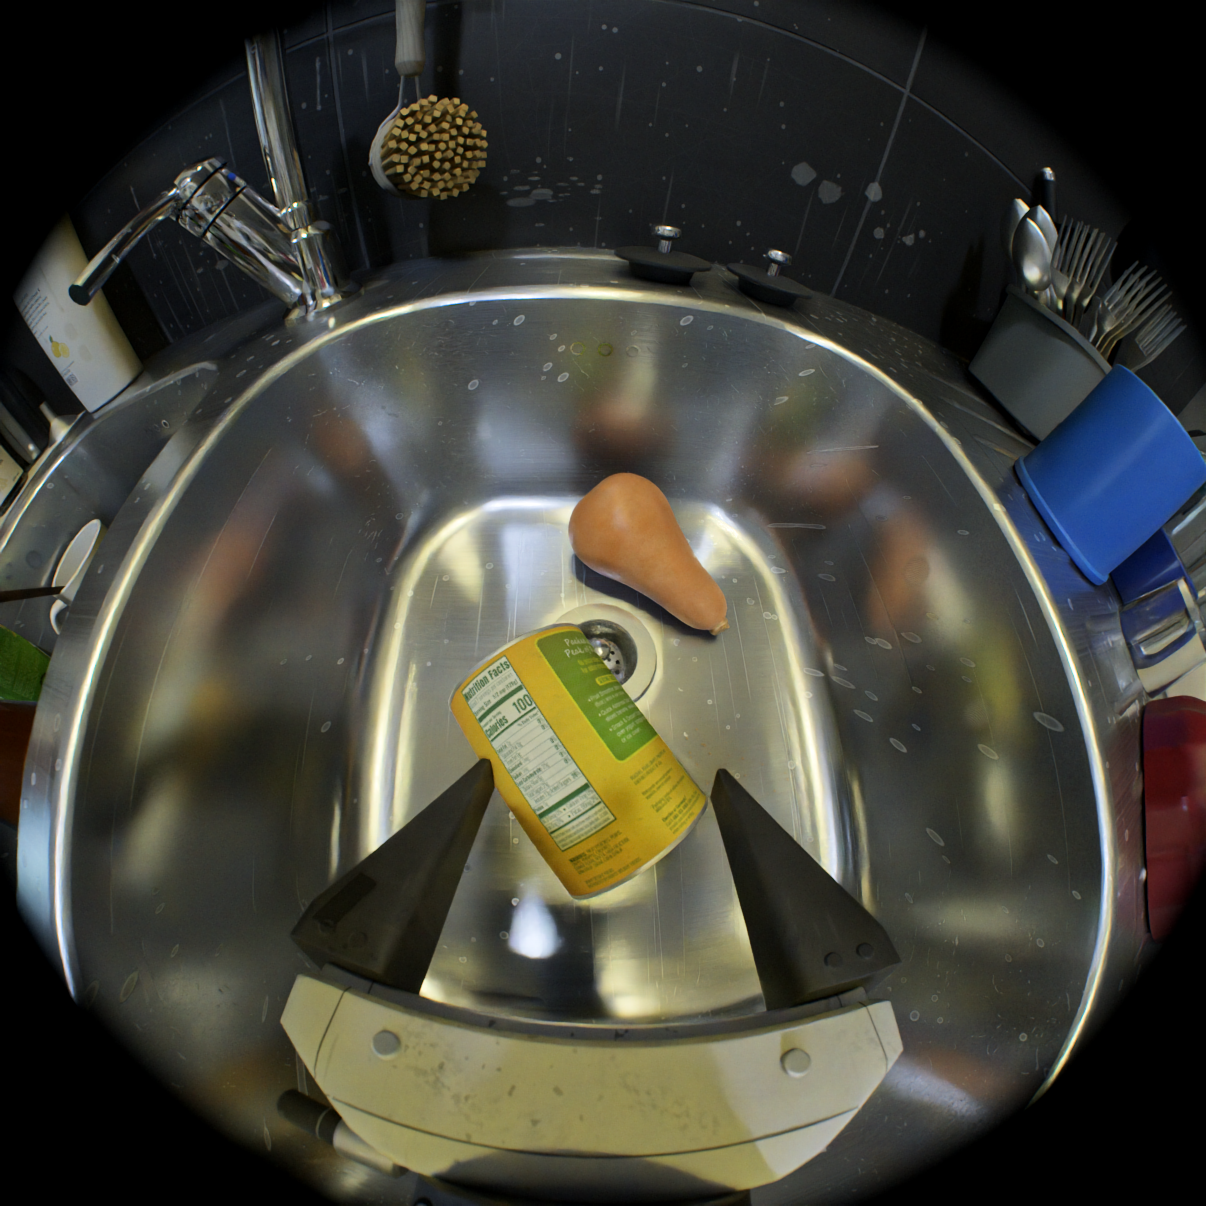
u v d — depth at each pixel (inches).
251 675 4.57
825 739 7.93
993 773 3.79
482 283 6.28
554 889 6.29
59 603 4.28
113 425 5.17
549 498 10.74
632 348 7.33
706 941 5.80
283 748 5.06
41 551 3.80
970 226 5.03
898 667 6.40
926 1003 2.52
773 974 2.31
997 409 7.75
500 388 7.98
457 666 8.51
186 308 6.11
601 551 8.35
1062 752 2.64
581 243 8.25
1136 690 2.66
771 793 7.52
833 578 8.68
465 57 2.72
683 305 6.46
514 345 7.10
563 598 9.66
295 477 5.68
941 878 4.08
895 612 6.60
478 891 6.10
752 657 9.19
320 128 3.30
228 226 2.79
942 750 4.98
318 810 5.55
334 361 5.53
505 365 7.49
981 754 4.12
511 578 9.81
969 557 4.78
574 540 8.72
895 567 6.62
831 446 7.82
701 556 10.63
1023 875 2.57
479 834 6.73
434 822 3.86
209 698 3.61
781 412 8.17
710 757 7.92
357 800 6.47
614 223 7.70
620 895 6.32
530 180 6.35
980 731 4.24
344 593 7.53
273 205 3.30
